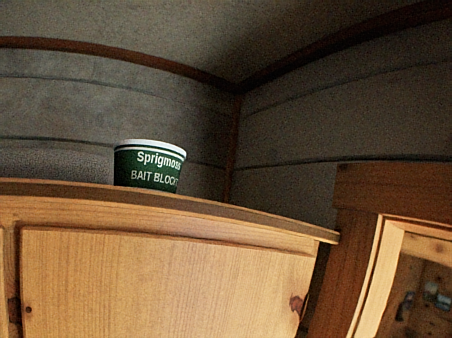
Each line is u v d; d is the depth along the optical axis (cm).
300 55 40.9
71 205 26.9
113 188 25.1
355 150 36.6
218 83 63.5
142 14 38.0
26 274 25.6
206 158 72.6
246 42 43.7
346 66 33.7
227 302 35.7
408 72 22.7
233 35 42.1
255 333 39.6
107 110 59.2
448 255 77.8
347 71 33.8
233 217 30.5
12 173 28.3
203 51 50.9
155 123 64.5
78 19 38.9
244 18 35.4
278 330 41.5
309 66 42.3
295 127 49.9
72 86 53.9
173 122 66.0
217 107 68.4
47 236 25.2
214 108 68.2
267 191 60.9
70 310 28.5
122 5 35.0
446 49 14.9
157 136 65.9
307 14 28.9
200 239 31.8
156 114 63.7
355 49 30.4
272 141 57.7
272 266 36.7
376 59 27.3
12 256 26.2
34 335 27.8
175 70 58.8
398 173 28.2
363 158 35.8
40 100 52.4
